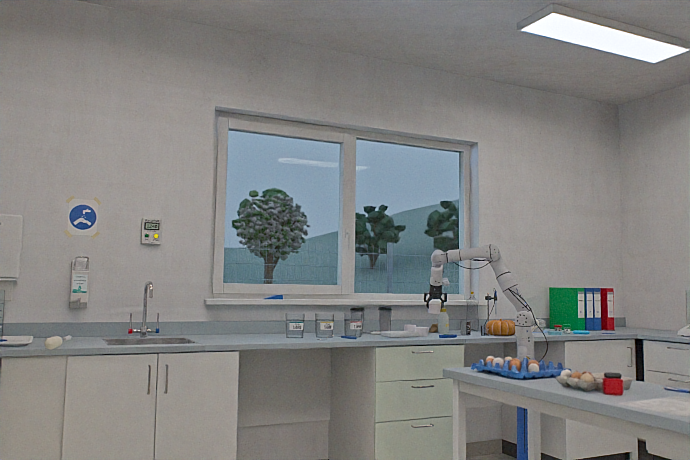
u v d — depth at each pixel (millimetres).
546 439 4149
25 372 2728
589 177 5143
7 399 2691
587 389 2047
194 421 3006
